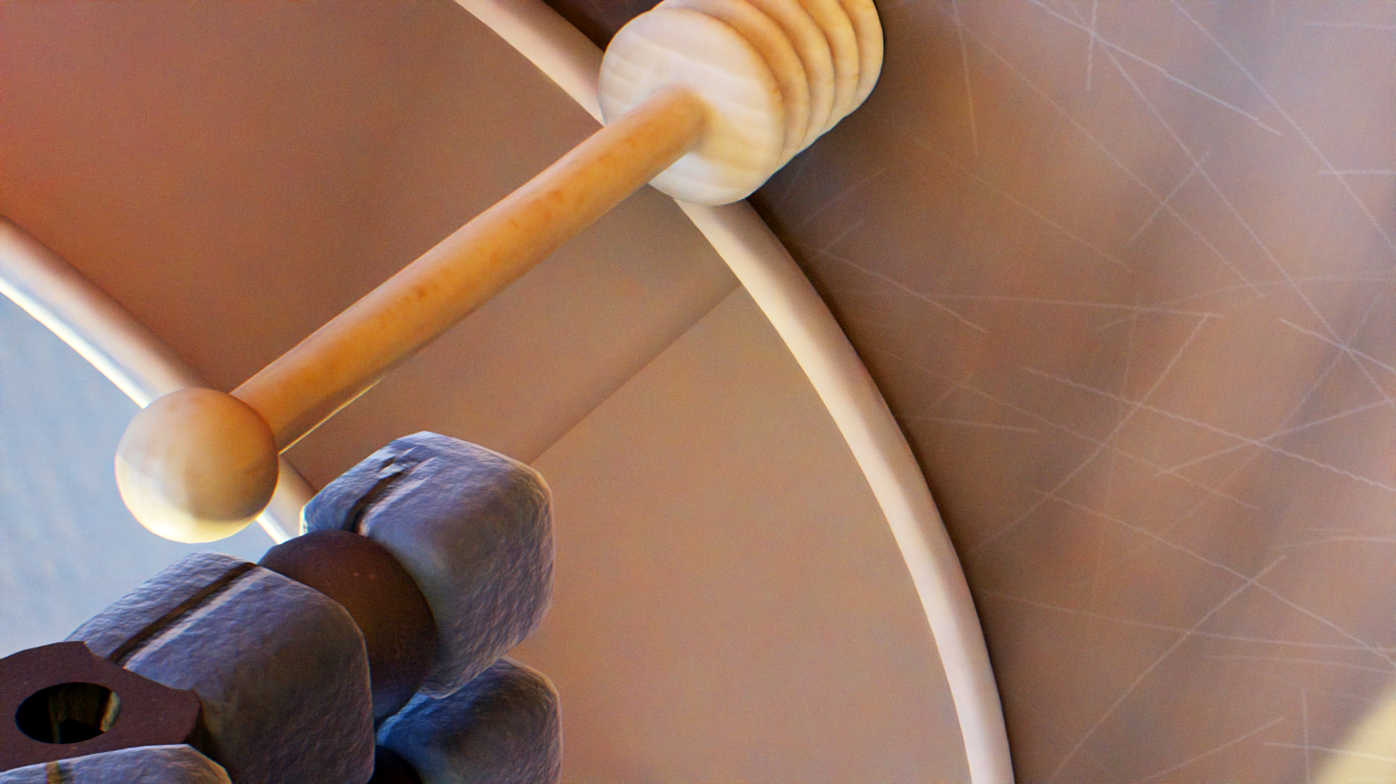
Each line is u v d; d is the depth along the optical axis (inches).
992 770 15.24
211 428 10.62
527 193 12.35
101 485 16.67
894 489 14.70
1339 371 14.06
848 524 14.45
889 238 14.52
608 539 13.15
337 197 13.05
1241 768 15.15
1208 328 14.18
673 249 14.17
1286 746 15.02
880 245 14.55
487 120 13.85
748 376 14.19
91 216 12.27
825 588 14.21
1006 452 14.81
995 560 15.10
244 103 13.13
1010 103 14.02
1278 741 15.02
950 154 14.23
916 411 14.88
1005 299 14.46
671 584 13.37
